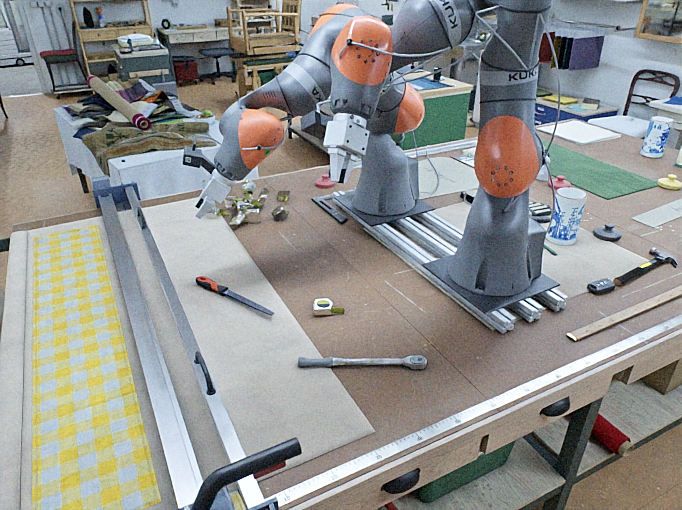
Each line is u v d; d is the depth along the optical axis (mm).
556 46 4755
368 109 1086
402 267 1669
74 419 1133
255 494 902
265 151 1367
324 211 2034
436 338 1362
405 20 1116
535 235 1466
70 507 953
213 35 7817
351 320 1432
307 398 1182
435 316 1444
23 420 1133
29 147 5537
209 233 1882
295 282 1599
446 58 6818
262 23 8599
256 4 8423
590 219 1953
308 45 1374
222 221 1965
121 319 1443
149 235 1736
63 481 1000
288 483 994
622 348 1319
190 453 996
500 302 1420
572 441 1633
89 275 1641
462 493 1661
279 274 1640
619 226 1901
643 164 2445
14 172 4904
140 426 1115
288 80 1341
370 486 1018
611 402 1989
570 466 1669
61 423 1124
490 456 1652
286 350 1325
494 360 1287
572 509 1901
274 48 6421
